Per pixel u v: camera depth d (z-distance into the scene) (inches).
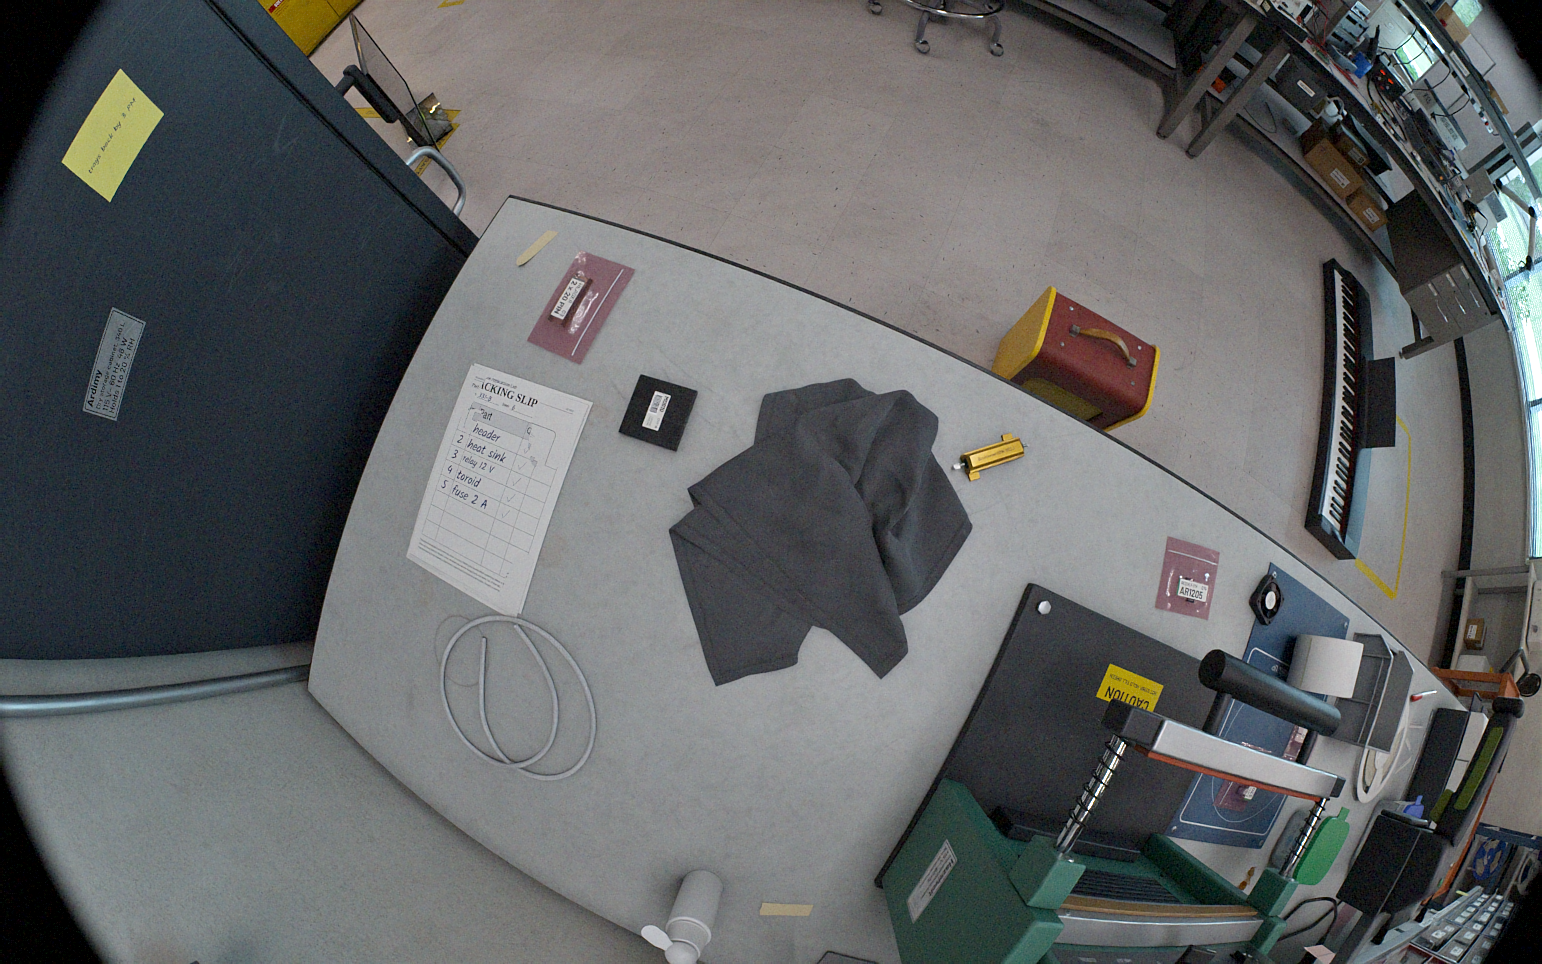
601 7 64.11
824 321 16.80
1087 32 61.89
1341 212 49.92
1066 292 54.19
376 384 17.87
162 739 6.41
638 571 15.83
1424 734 12.81
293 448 14.29
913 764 14.82
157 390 7.22
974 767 14.29
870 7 60.00
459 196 18.60
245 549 12.70
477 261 17.59
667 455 16.31
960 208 55.87
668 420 16.11
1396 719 11.14
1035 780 14.14
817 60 60.01
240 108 6.05
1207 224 55.75
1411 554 47.51
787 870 14.35
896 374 16.51
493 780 14.87
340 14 71.01
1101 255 54.88
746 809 14.71
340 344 15.05
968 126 57.82
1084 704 14.44
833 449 15.77
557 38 63.13
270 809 8.76
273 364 12.09
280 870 7.03
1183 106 49.55
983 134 57.61
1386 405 43.33
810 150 57.39
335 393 15.70
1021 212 55.76
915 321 53.89
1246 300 54.02
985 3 58.75
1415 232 36.88
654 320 16.95
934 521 15.70
